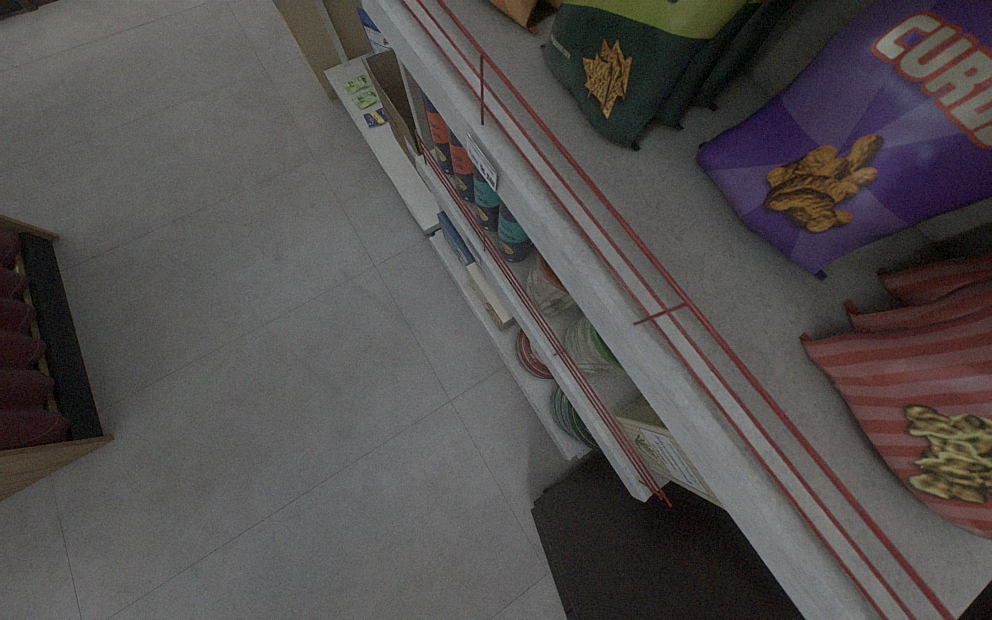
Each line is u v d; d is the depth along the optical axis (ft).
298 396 3.301
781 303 0.877
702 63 0.867
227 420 3.217
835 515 0.730
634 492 1.701
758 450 0.766
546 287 1.554
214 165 4.090
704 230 0.938
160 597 2.789
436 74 1.083
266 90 4.469
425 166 2.221
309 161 4.144
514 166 0.988
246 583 2.833
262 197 3.972
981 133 0.568
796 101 0.758
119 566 2.846
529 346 2.581
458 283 3.212
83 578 2.815
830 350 0.772
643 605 1.321
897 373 0.665
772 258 0.917
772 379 0.816
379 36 3.595
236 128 4.267
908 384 0.651
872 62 0.629
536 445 3.220
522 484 3.115
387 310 3.590
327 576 2.862
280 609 2.785
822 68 0.700
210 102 4.384
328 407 3.277
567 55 0.969
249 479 3.070
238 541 2.922
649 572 1.451
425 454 3.171
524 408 3.321
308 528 2.965
